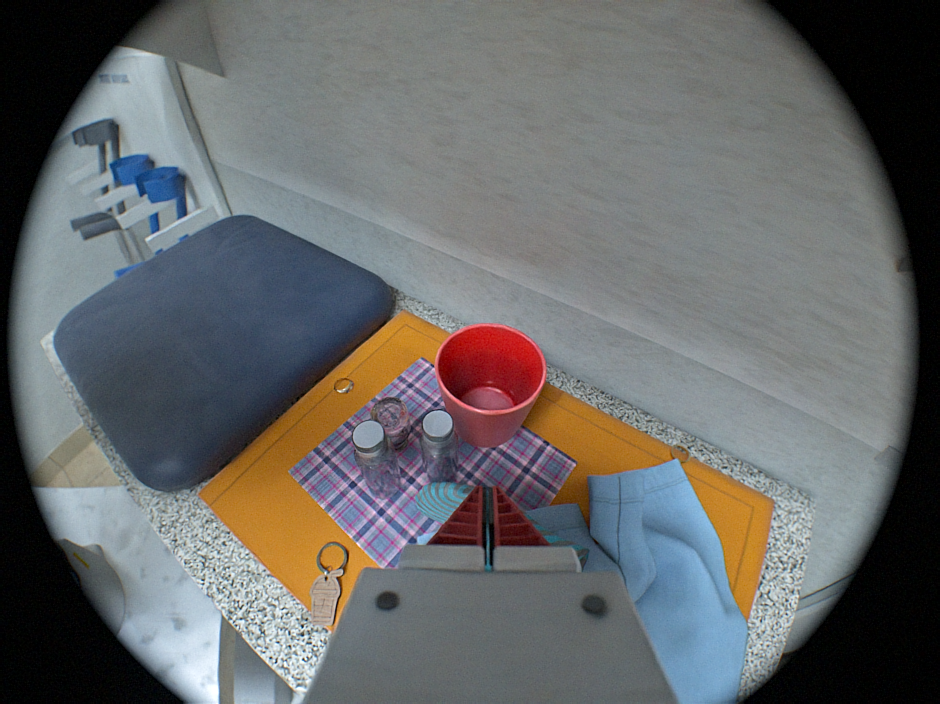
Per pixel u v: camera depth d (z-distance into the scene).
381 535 0.354
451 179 0.412
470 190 0.407
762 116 0.227
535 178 0.356
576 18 0.254
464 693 0.073
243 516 0.363
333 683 0.075
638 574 0.303
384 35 0.346
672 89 0.250
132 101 0.710
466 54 0.317
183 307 0.492
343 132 0.459
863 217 0.221
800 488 0.385
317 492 0.379
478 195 0.405
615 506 0.340
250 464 0.399
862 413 0.296
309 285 0.524
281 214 0.667
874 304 0.246
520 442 0.419
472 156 0.380
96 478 1.261
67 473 1.259
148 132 0.751
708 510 0.369
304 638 0.299
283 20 0.397
